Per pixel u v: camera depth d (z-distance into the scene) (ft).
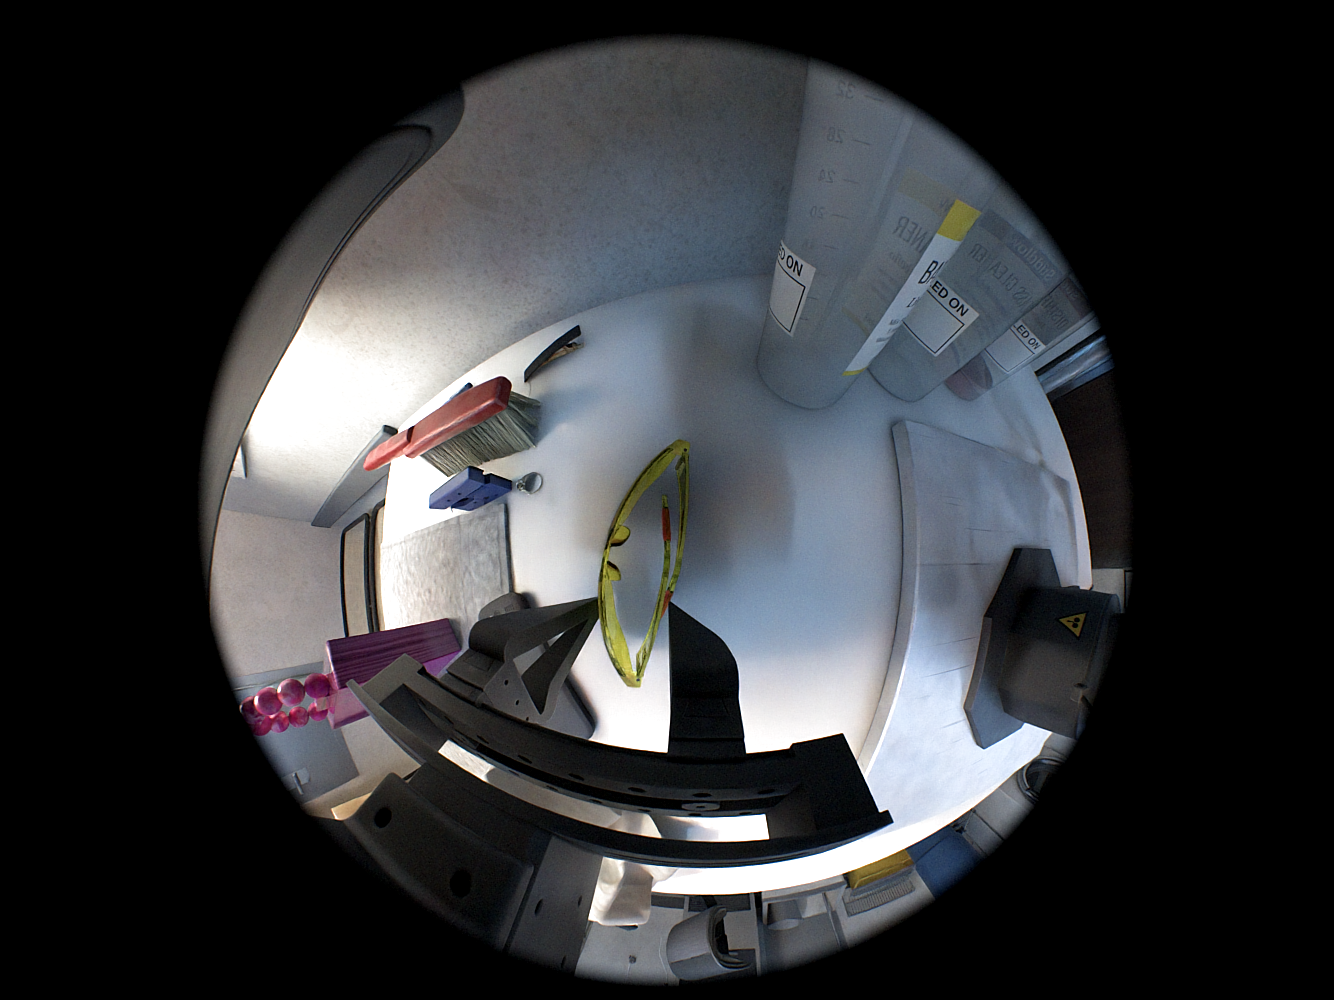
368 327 0.367
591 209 0.377
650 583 0.505
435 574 0.608
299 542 1.103
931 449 0.383
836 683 0.394
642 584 0.507
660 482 0.538
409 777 1.235
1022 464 0.292
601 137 0.179
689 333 0.601
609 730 0.456
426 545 0.637
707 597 0.481
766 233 0.487
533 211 0.331
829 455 0.484
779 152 0.211
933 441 0.384
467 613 0.558
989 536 0.310
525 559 0.564
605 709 0.468
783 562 0.467
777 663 0.431
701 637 0.250
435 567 0.612
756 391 0.538
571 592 0.530
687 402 0.561
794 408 0.515
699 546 0.501
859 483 0.461
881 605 0.406
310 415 0.440
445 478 0.683
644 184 0.327
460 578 0.582
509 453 0.621
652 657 0.476
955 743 0.217
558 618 0.297
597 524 0.546
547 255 0.486
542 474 0.596
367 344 0.418
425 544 0.639
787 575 0.461
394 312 0.393
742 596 0.470
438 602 0.589
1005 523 0.297
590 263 0.560
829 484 0.474
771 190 0.332
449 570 0.596
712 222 0.460
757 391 0.537
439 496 0.467
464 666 0.171
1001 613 0.245
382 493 1.551
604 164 0.253
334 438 0.675
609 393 0.604
